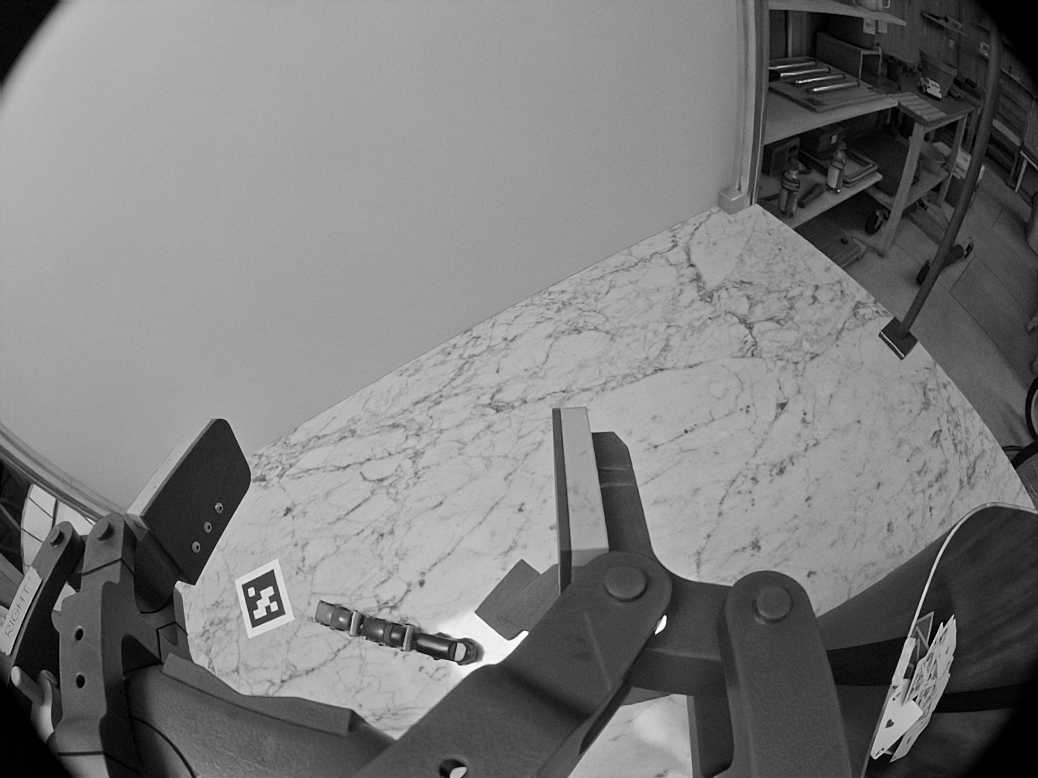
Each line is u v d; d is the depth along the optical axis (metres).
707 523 0.488
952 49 1.530
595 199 0.653
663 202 0.719
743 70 0.549
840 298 0.613
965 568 0.185
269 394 0.621
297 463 0.656
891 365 0.528
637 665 0.051
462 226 0.587
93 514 0.519
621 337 0.661
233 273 0.466
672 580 0.056
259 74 0.323
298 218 0.466
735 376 0.585
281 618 0.516
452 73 0.424
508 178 0.563
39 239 0.264
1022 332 1.169
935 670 0.210
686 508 0.504
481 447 0.609
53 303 0.323
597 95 0.519
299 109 0.375
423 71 0.408
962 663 0.215
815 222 1.702
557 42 0.440
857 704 0.134
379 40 0.359
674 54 0.505
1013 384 1.082
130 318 0.415
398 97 0.419
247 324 0.524
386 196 0.504
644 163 0.640
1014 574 0.149
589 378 0.633
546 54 0.448
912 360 0.520
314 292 0.547
